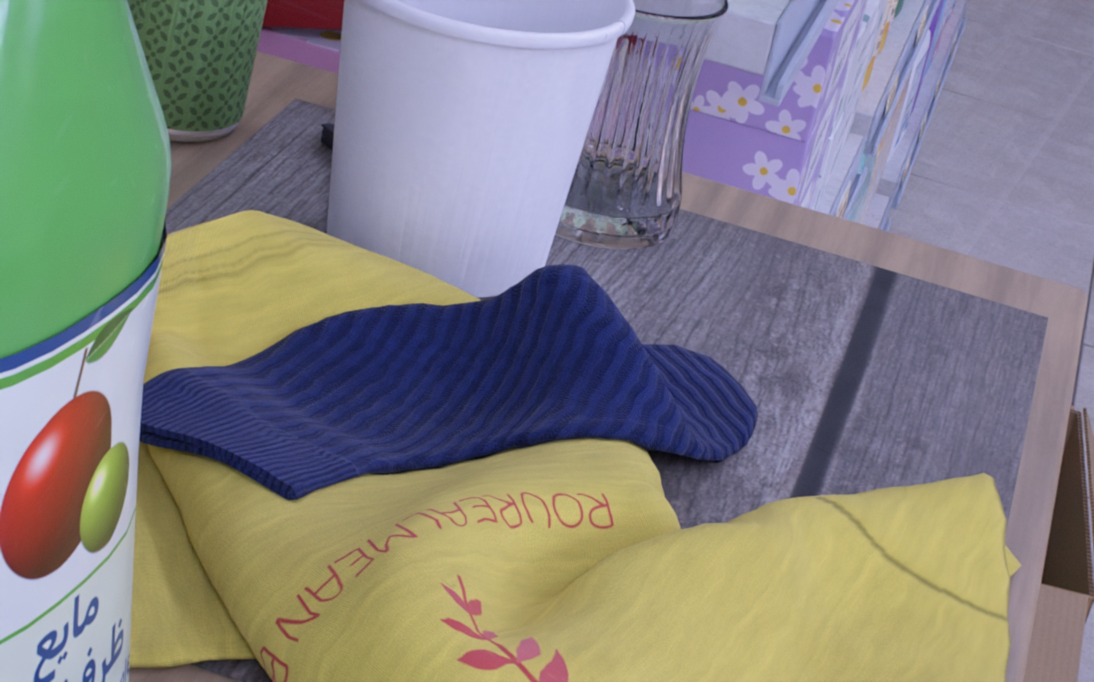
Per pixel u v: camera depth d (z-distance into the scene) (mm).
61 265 371
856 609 633
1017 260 3120
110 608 433
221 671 576
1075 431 2111
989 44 3928
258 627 569
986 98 3678
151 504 629
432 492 614
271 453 622
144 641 574
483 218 766
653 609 579
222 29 830
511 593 596
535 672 546
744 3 980
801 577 623
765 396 762
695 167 1463
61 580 408
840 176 1780
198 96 840
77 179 371
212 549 594
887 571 643
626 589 584
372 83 753
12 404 373
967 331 836
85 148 372
